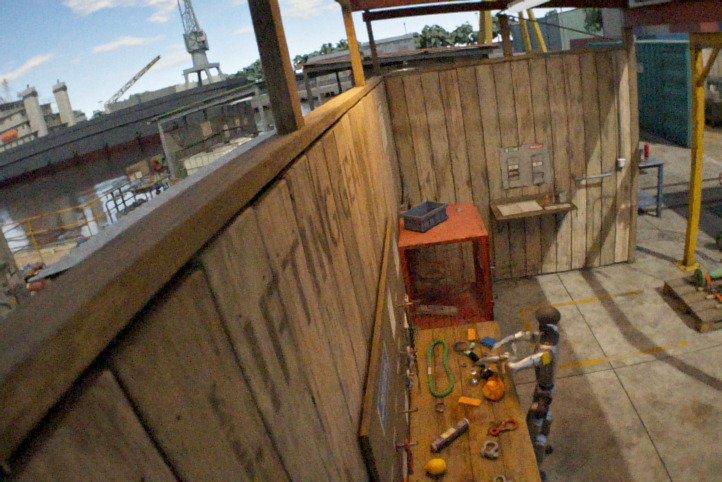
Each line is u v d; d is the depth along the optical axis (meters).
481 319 3.163
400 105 4.406
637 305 4.022
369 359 1.441
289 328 0.750
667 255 4.733
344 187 1.438
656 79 9.383
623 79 4.021
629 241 4.685
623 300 4.163
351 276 1.346
